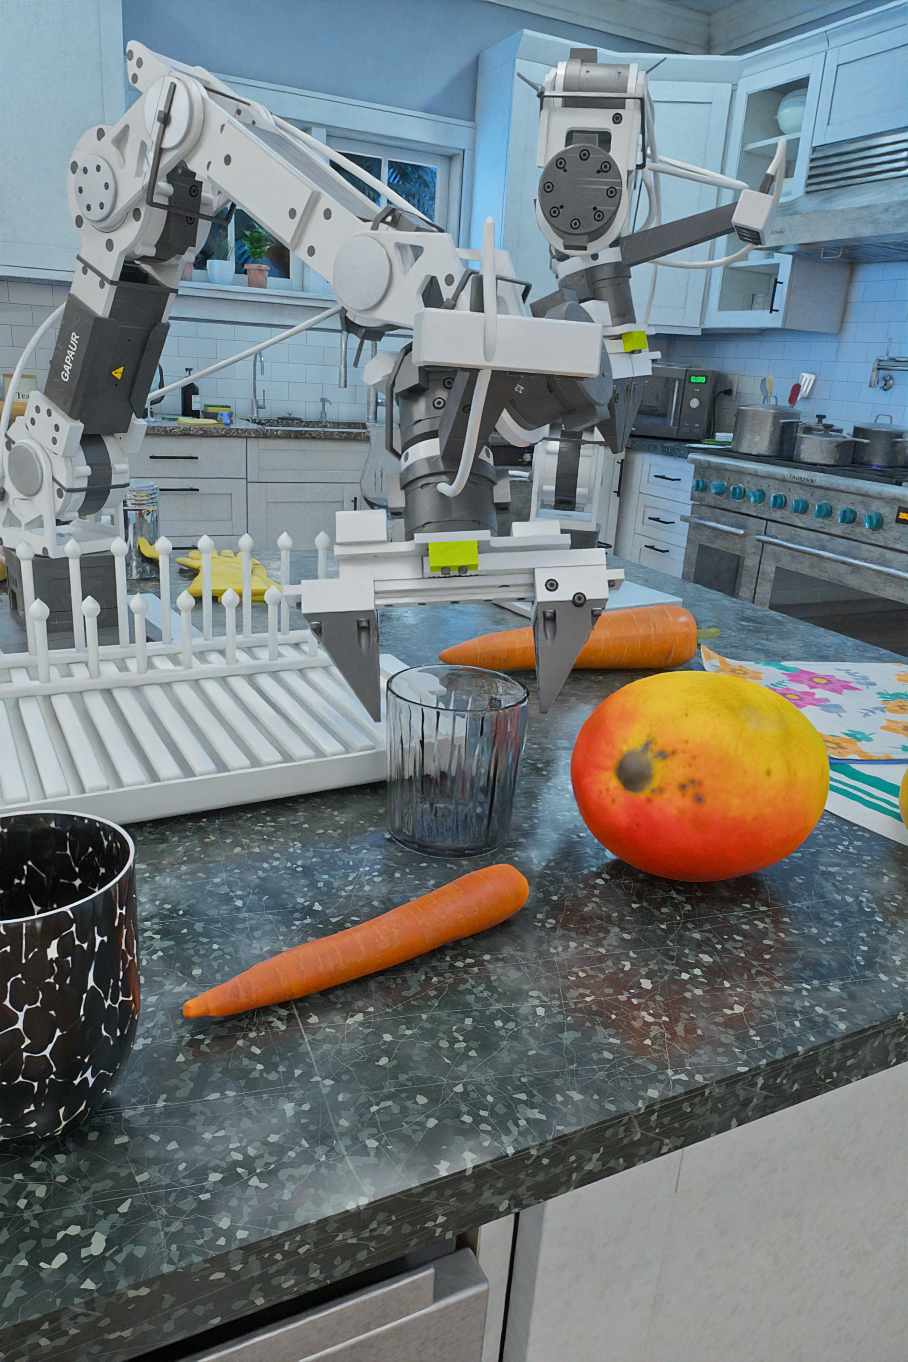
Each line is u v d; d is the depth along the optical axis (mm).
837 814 601
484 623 997
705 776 448
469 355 441
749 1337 537
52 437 732
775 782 454
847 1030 399
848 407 3799
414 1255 404
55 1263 275
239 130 575
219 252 3731
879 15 3137
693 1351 514
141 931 435
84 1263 276
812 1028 399
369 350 4068
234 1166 313
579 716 745
